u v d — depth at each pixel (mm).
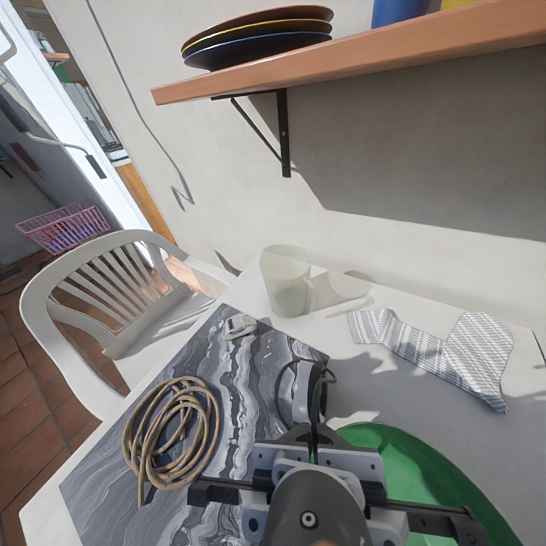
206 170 648
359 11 281
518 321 430
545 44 226
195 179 706
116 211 1508
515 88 254
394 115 329
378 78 312
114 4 462
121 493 282
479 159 309
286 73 183
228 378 382
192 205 823
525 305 403
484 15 116
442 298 491
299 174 484
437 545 218
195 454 304
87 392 483
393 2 206
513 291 399
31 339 1412
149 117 633
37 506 284
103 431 343
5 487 833
